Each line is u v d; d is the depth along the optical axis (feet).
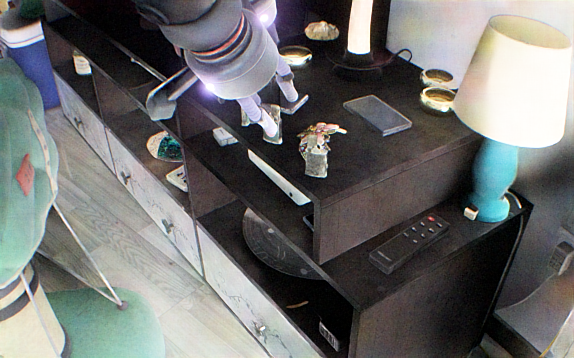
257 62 1.628
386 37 4.038
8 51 6.205
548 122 2.677
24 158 2.494
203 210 4.351
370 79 3.475
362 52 3.375
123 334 4.040
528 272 4.260
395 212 3.220
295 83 3.412
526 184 3.824
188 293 5.083
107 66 4.473
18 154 2.438
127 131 5.074
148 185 4.945
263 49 1.616
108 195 5.869
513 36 2.765
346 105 3.221
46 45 5.742
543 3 2.891
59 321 4.080
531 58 2.423
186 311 4.959
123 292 4.283
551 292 4.167
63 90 6.017
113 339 4.009
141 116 5.241
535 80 2.497
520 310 4.551
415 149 3.025
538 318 4.424
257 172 3.558
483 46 2.567
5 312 3.133
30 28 5.865
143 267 5.249
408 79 3.532
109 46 4.744
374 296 2.979
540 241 3.998
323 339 3.715
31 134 2.581
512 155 3.050
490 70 2.570
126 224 5.597
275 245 4.095
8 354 3.437
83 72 5.734
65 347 3.832
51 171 2.932
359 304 2.943
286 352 4.190
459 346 4.441
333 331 3.606
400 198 3.153
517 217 3.492
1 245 2.435
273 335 4.227
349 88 3.404
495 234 3.443
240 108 3.199
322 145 2.995
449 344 4.249
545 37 2.687
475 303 4.028
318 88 3.383
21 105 2.456
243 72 1.625
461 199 3.428
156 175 4.662
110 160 5.667
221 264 4.377
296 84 3.404
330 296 3.937
